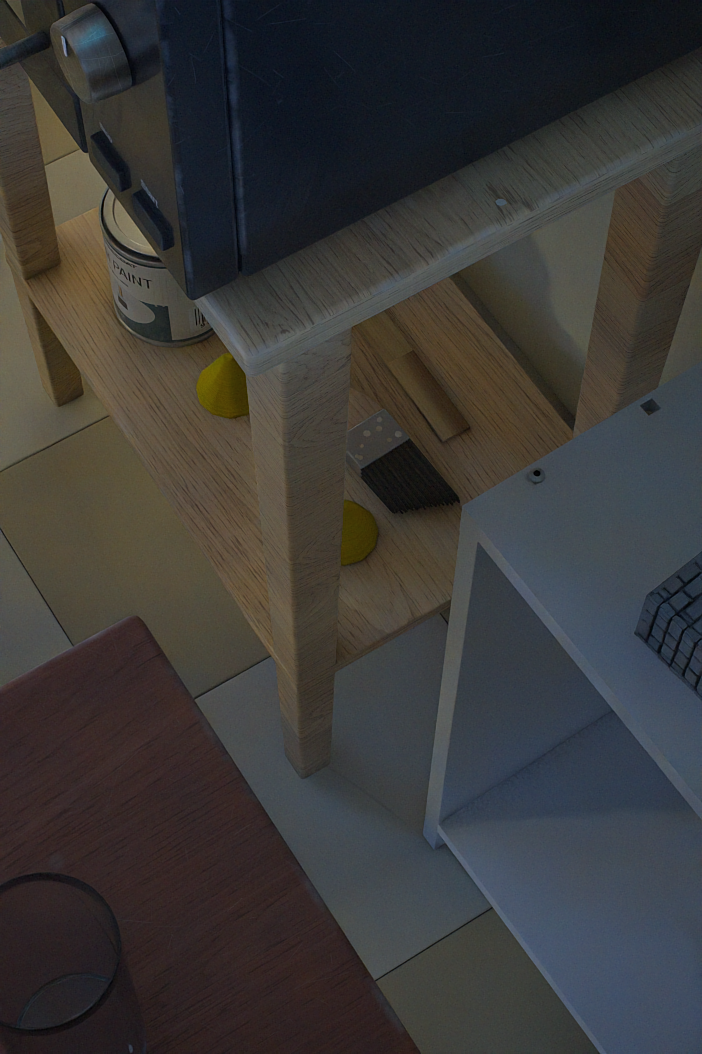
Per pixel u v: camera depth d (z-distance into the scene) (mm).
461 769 1588
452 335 1725
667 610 1120
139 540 1876
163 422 1681
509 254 1786
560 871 1655
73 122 1050
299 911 935
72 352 1714
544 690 1555
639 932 1631
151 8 837
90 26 895
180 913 935
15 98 1550
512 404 1692
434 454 1668
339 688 1806
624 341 1407
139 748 974
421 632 1833
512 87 1027
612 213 1325
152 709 983
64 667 994
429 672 1814
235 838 952
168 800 961
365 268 1050
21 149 1603
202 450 1668
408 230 1062
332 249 1055
